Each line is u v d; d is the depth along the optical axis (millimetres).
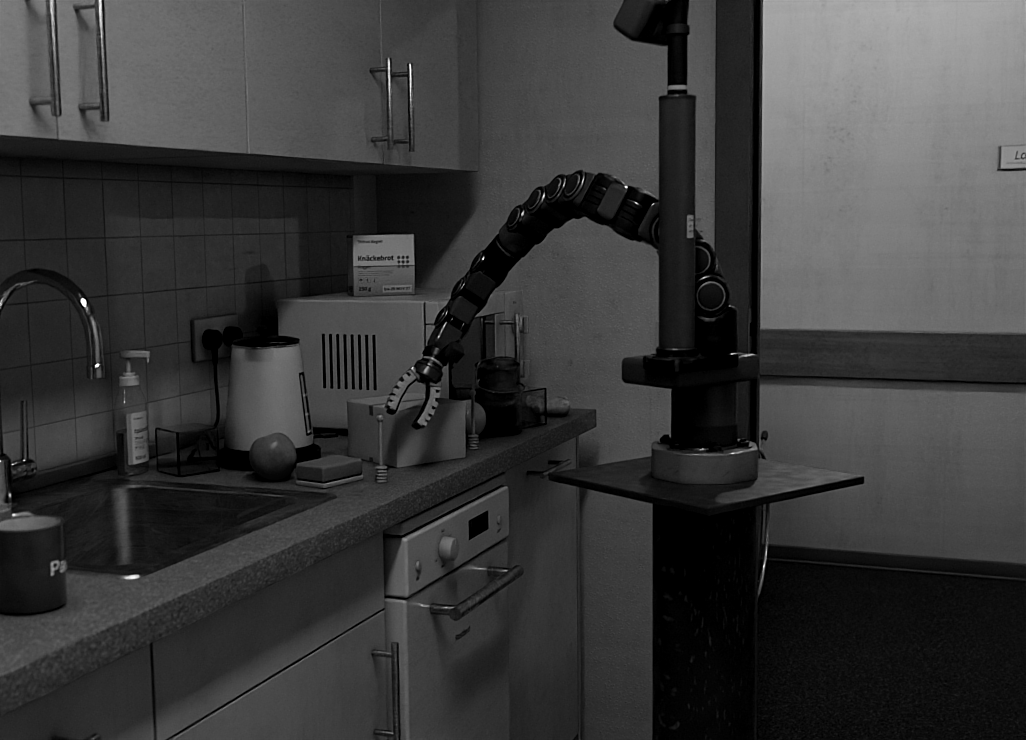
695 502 1844
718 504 1830
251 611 1753
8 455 2111
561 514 2913
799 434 5111
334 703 1974
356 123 2469
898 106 4848
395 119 2618
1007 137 4726
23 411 2042
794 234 5035
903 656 4044
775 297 5087
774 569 5061
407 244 2772
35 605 1463
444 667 2267
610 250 3074
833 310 5013
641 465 2126
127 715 1516
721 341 1975
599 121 3049
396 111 2621
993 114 4734
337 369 2652
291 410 2322
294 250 2909
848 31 4883
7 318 2100
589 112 3056
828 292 5013
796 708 3628
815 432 5088
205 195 2590
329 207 3047
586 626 3199
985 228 4786
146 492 2169
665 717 2043
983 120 4748
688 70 2962
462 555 2314
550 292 3139
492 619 2465
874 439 5011
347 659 2008
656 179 3016
